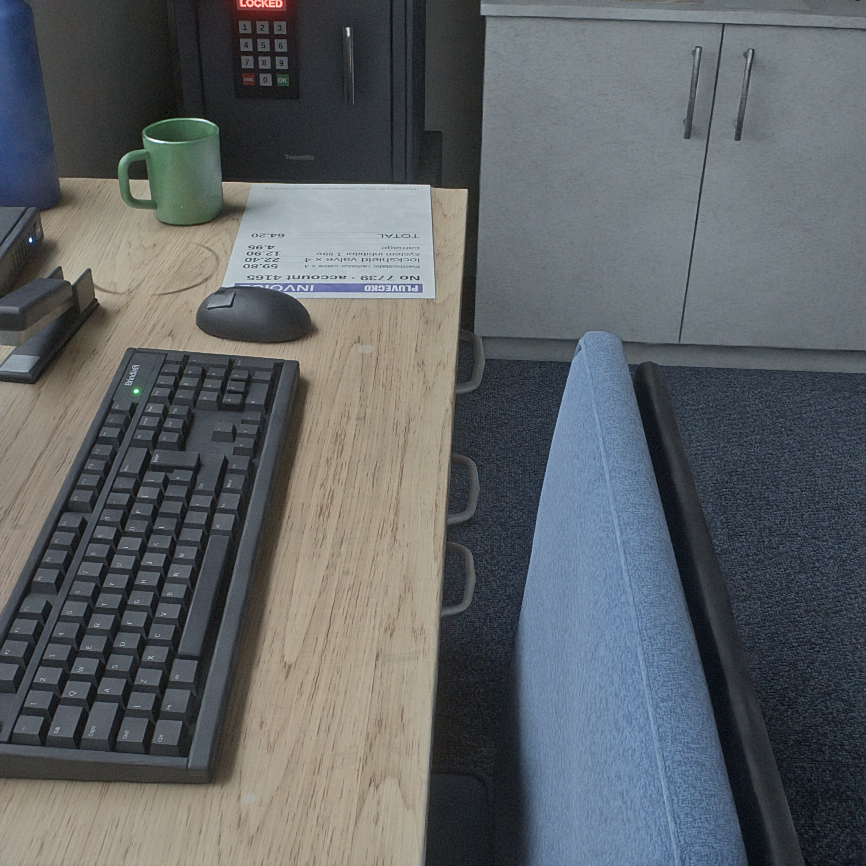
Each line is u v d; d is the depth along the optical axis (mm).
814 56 2097
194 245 1233
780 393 2411
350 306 1120
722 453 2223
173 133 1288
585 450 656
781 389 2425
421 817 624
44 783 639
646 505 583
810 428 2301
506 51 2122
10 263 1131
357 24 2120
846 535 2017
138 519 803
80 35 2010
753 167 2217
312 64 2165
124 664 684
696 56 2067
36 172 1279
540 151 2222
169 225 1276
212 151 1246
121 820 619
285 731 674
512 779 784
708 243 2307
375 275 1175
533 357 2506
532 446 2234
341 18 2116
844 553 1975
